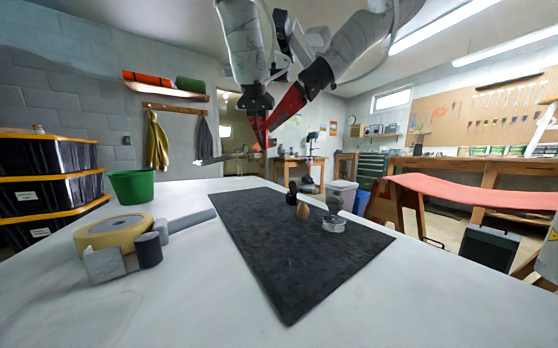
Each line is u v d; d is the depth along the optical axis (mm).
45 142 1280
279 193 693
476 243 1200
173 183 923
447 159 2083
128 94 2011
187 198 622
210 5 1556
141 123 2126
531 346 149
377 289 210
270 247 295
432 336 156
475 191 1173
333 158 4296
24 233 1317
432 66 2605
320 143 3936
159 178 2343
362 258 266
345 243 310
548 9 1572
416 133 2845
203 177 2659
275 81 417
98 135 1938
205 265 253
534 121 1861
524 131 1948
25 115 1641
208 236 341
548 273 227
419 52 2250
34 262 257
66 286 211
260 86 306
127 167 2131
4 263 254
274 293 198
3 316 172
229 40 263
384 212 1364
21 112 1626
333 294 202
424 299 196
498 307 187
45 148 1288
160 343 149
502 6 1544
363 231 359
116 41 1876
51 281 219
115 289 207
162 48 2098
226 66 333
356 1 1504
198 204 551
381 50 2191
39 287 210
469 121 2299
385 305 188
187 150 2464
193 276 230
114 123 1990
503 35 1918
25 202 1294
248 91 323
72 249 292
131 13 1652
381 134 3225
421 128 2828
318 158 3173
